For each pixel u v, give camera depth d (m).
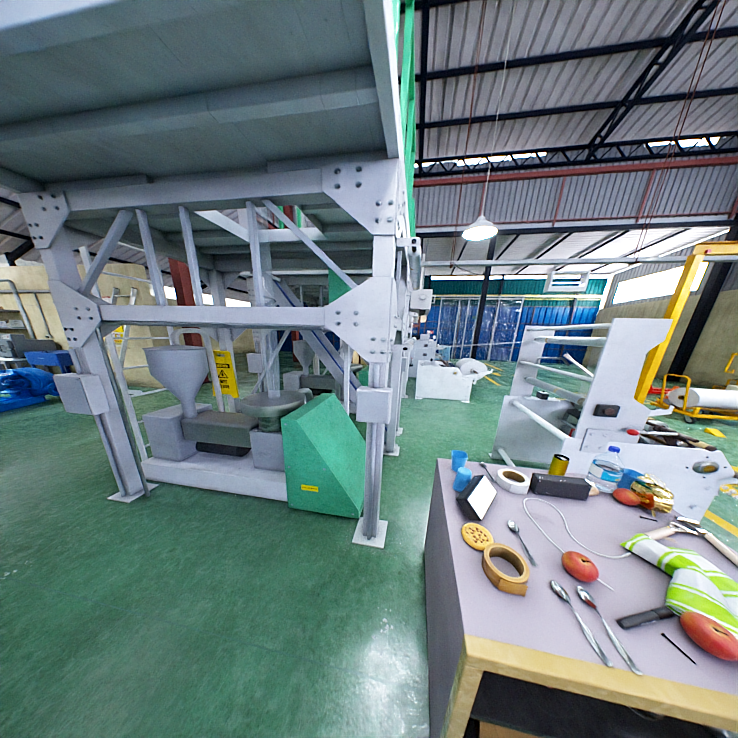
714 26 3.757
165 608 0.931
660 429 1.115
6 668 0.757
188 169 0.964
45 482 1.652
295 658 0.800
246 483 1.548
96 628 0.864
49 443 2.193
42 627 0.862
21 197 1.045
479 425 2.950
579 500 0.808
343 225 1.405
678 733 0.474
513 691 0.524
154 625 0.877
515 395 1.957
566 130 5.449
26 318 4.114
